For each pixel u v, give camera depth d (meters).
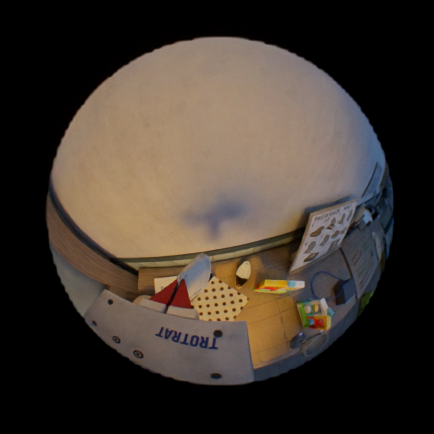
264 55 0.052
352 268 0.360
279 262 0.505
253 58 0.062
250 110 0.136
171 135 0.149
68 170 0.098
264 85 0.103
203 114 0.135
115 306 0.052
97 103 0.052
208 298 0.423
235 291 0.438
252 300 0.403
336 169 0.240
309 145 0.186
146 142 0.146
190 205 0.264
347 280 0.303
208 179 0.223
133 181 0.189
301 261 0.423
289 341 0.231
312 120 0.142
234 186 0.246
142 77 0.063
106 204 0.207
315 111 0.125
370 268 0.270
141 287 0.444
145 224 0.284
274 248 0.558
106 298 0.055
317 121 0.141
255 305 0.387
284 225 0.416
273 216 0.355
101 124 0.089
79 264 0.179
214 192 0.249
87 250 0.245
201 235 0.363
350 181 0.293
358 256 0.388
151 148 0.156
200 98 0.115
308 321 0.245
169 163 0.183
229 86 0.105
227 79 0.096
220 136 0.165
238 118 0.146
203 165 0.199
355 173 0.260
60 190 0.107
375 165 0.218
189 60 0.062
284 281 0.284
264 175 0.235
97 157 0.126
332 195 0.337
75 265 0.156
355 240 0.469
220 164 0.203
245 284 0.455
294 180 0.256
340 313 0.216
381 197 0.563
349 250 0.443
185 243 0.386
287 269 0.475
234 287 0.451
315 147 0.189
